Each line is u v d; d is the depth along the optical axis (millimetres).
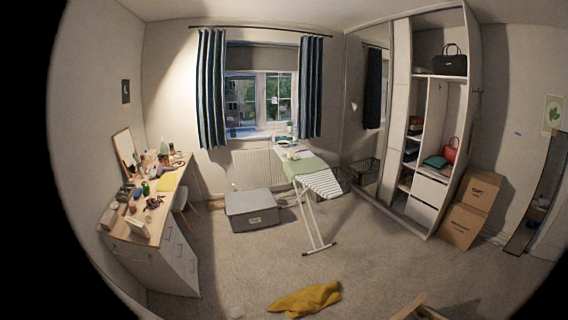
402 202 1979
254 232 1498
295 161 1522
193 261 732
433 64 1546
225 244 1224
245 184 2035
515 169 958
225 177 1974
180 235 789
